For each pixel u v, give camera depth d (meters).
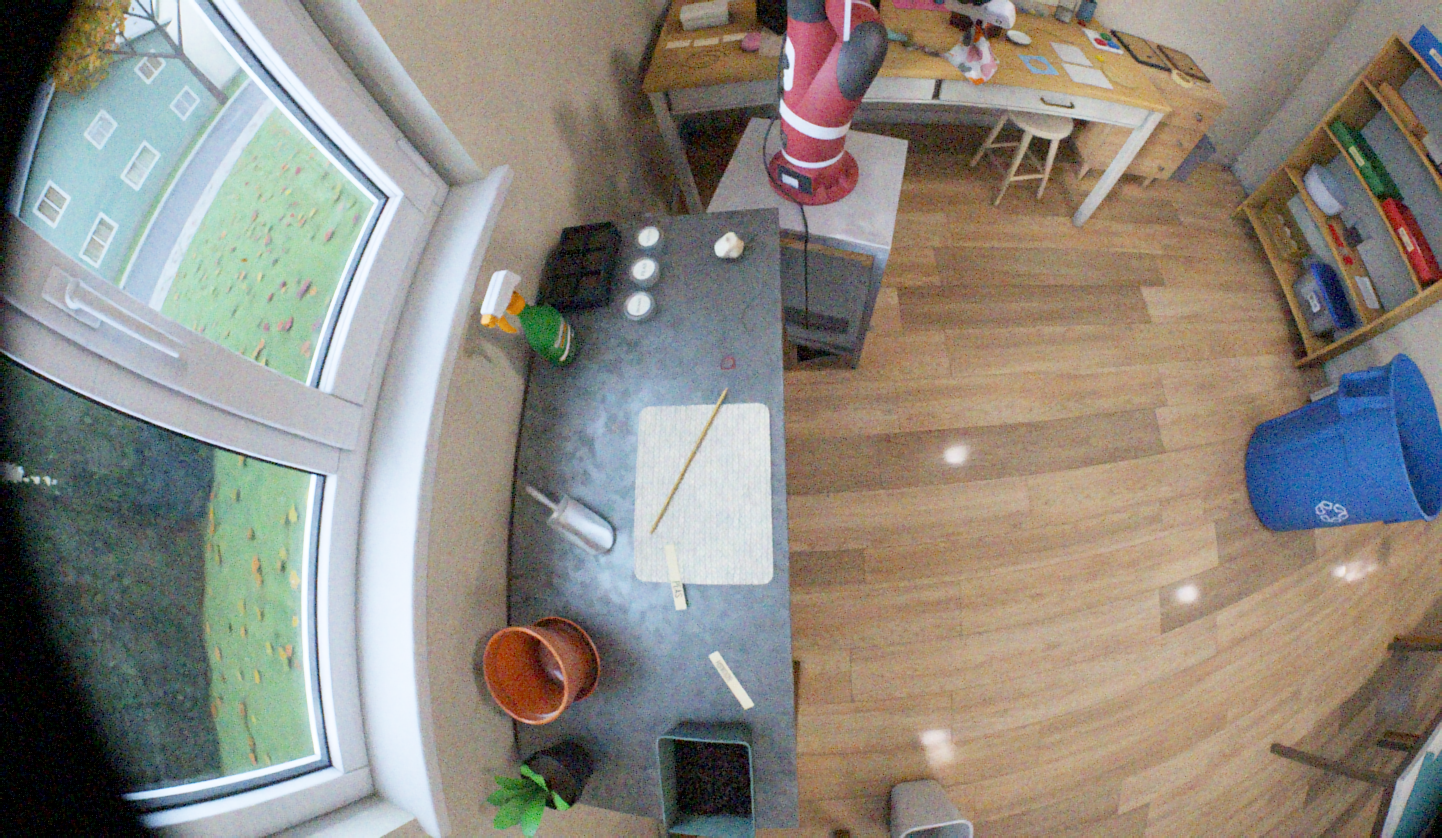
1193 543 1.216
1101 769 0.932
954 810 0.799
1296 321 1.403
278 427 0.293
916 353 1.565
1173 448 1.363
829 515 1.371
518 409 0.726
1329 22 0.804
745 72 1.104
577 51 0.884
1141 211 1.801
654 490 0.643
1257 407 1.385
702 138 2.041
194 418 0.190
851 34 0.615
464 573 0.519
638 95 1.341
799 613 1.257
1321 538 1.101
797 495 1.400
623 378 0.718
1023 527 1.314
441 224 0.588
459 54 0.495
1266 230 1.593
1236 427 1.364
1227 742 0.850
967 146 1.961
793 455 1.450
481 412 0.619
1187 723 0.936
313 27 0.267
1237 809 0.677
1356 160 0.880
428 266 0.556
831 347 1.445
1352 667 0.779
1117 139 1.531
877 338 1.594
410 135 0.497
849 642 1.214
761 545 0.608
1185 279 1.645
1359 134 0.921
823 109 0.713
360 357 0.427
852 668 1.181
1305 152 1.195
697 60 1.146
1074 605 1.195
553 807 0.383
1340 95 0.972
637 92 1.329
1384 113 0.735
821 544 1.338
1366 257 1.066
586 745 0.490
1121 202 1.822
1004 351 1.553
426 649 0.371
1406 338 0.854
